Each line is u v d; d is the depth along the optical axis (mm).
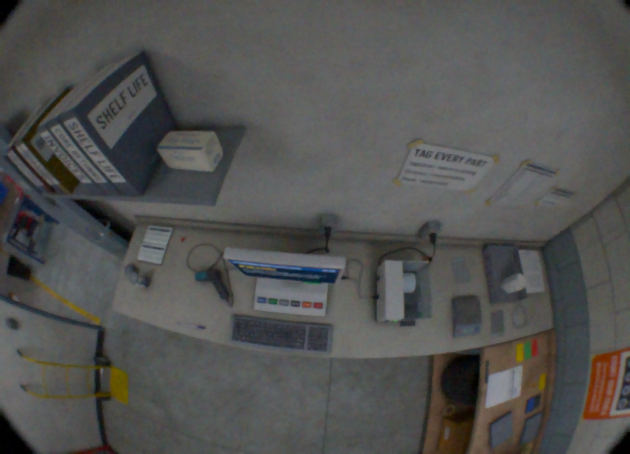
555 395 589
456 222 988
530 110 412
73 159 329
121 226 1374
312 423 1342
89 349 1256
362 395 1480
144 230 1177
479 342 900
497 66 341
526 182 665
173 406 1290
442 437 1061
